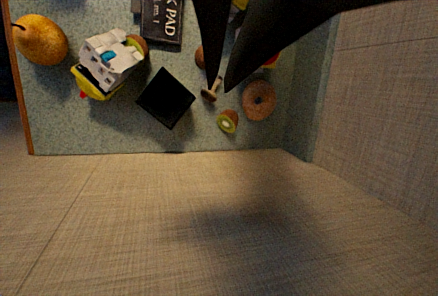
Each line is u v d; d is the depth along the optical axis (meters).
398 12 0.303
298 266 0.200
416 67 0.284
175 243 0.219
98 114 0.420
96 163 0.399
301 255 0.214
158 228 0.239
